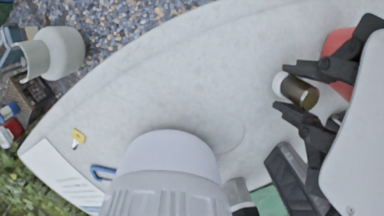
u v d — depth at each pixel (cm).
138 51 11.0
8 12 38.3
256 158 19.0
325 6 8.8
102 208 7.5
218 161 18.5
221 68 12.2
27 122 63.2
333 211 7.0
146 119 14.4
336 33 9.1
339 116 15.4
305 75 8.3
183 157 10.6
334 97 14.7
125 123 14.5
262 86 13.3
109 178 19.8
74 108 13.1
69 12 57.2
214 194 8.7
